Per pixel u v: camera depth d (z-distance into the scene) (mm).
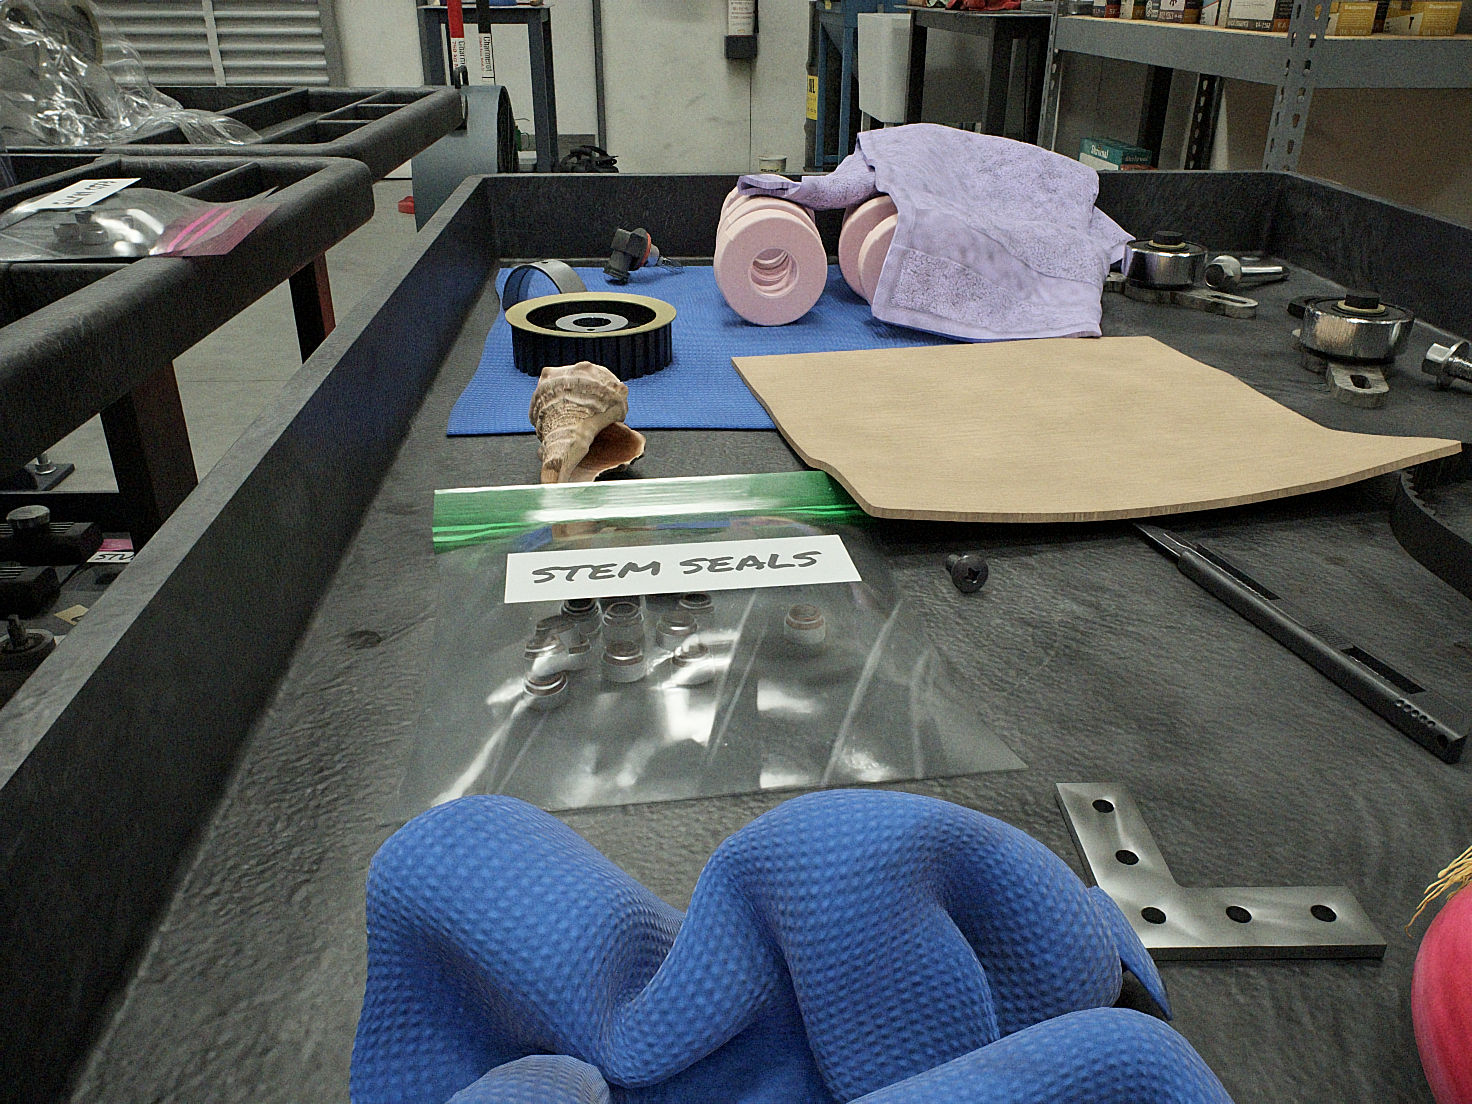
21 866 221
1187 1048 189
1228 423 576
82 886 243
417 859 212
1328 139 2430
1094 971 222
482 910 209
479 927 208
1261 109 2691
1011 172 883
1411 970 264
